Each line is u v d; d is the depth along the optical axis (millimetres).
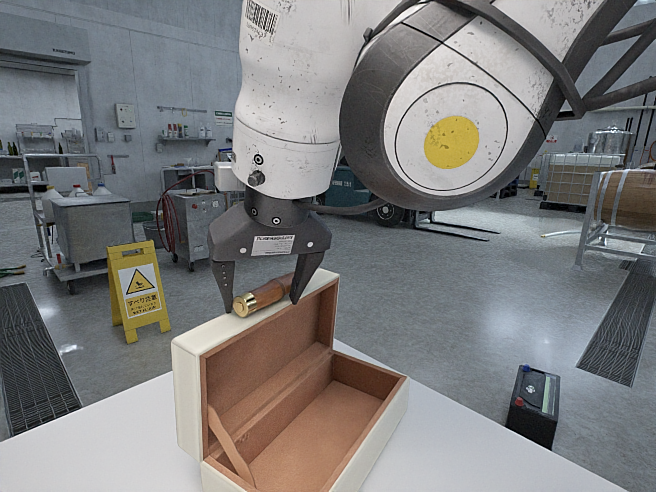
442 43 144
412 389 555
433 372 1990
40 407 1670
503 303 2905
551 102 155
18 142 8562
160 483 392
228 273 348
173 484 392
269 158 260
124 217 3026
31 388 1792
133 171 5902
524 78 145
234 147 280
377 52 156
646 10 9440
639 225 4045
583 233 3671
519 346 2271
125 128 5693
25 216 5873
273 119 246
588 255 4302
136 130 5810
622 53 9926
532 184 11619
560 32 141
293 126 247
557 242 4888
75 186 3313
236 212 325
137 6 8966
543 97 152
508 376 1967
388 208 5516
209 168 6182
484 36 140
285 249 348
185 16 9800
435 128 152
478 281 3379
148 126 5924
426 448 446
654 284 3392
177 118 6224
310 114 246
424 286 3230
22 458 419
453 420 493
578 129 10940
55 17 4833
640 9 9518
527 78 146
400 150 161
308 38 213
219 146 6875
